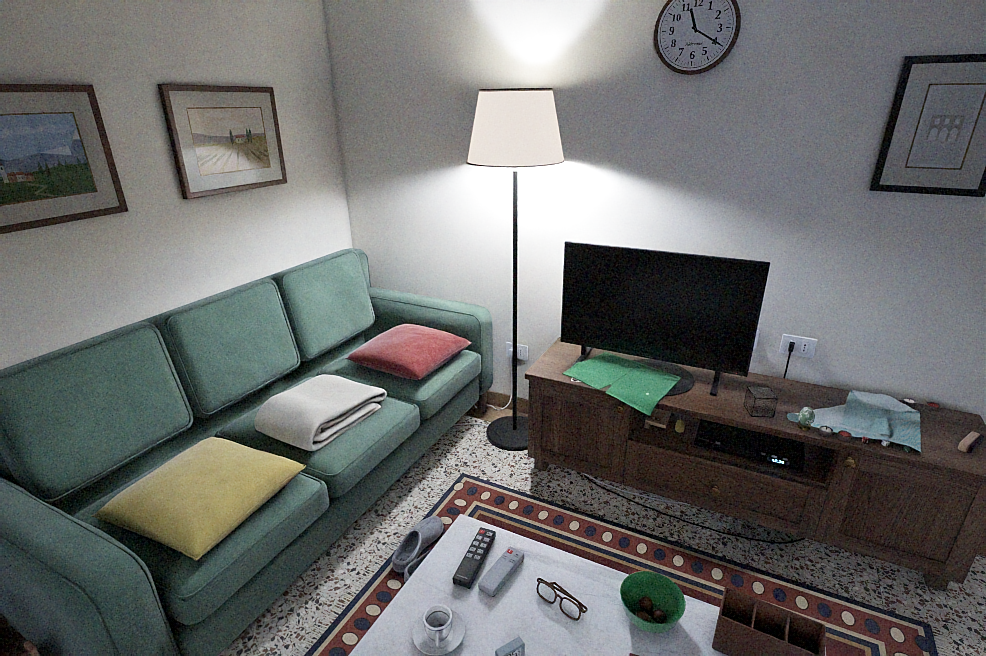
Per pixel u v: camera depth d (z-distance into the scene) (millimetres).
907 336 1922
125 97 1828
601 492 2260
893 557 1788
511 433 2614
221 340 2009
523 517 2126
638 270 2047
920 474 1657
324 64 2569
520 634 1180
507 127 1938
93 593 1149
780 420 1841
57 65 1645
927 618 1701
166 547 1441
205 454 1628
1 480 1480
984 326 1810
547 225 2394
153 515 1420
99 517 1478
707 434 2008
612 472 2180
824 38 1725
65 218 1710
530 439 2313
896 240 1833
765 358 2175
